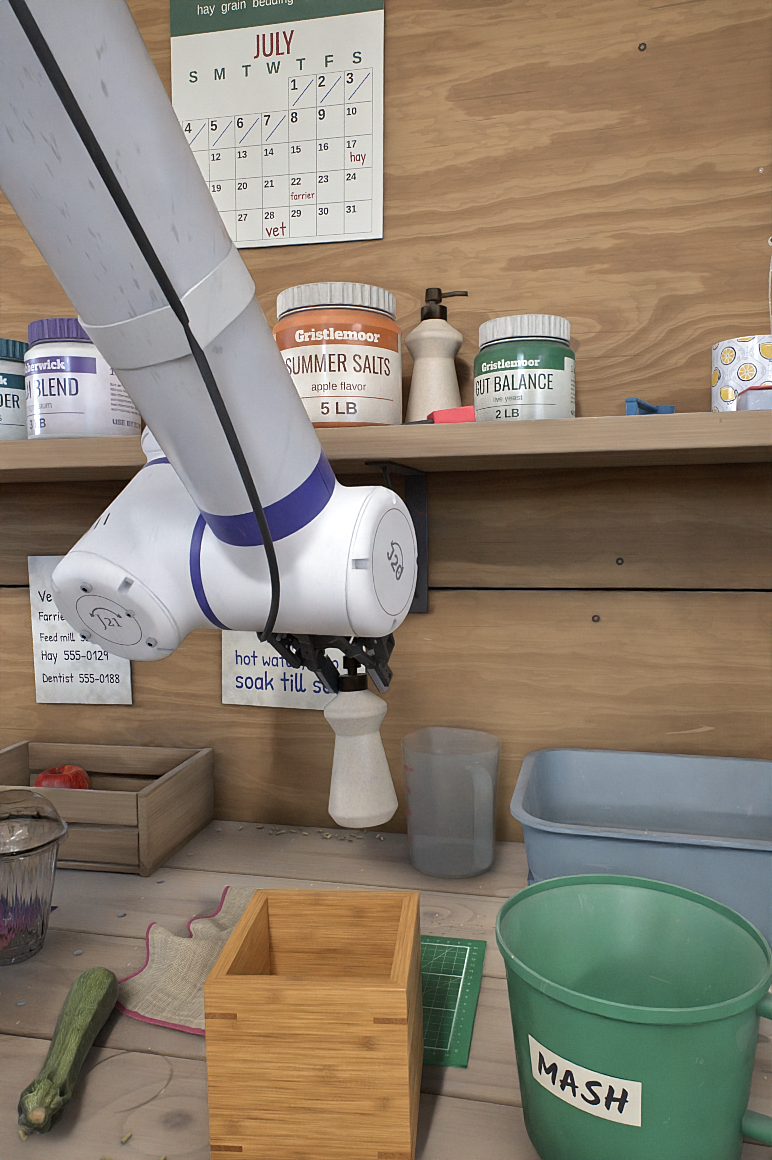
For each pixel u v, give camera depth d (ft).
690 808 3.116
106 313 1.265
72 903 2.879
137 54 1.116
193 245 1.240
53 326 2.948
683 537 3.146
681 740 3.205
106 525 1.856
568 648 3.275
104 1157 1.718
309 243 3.377
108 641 1.926
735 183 3.015
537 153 3.160
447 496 3.337
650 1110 1.525
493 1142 1.755
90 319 1.295
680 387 3.108
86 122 1.036
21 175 1.124
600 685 3.258
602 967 2.010
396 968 1.668
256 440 1.452
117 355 1.326
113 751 3.716
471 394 3.284
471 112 3.204
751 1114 1.618
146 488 1.941
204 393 1.363
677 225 3.069
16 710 3.870
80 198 1.137
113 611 1.829
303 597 1.666
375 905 1.978
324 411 2.714
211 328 1.294
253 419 1.429
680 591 3.194
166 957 2.354
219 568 1.728
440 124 3.233
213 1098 1.654
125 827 3.490
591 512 3.215
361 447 2.611
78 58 1.047
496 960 2.465
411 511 3.358
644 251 3.101
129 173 1.140
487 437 2.520
